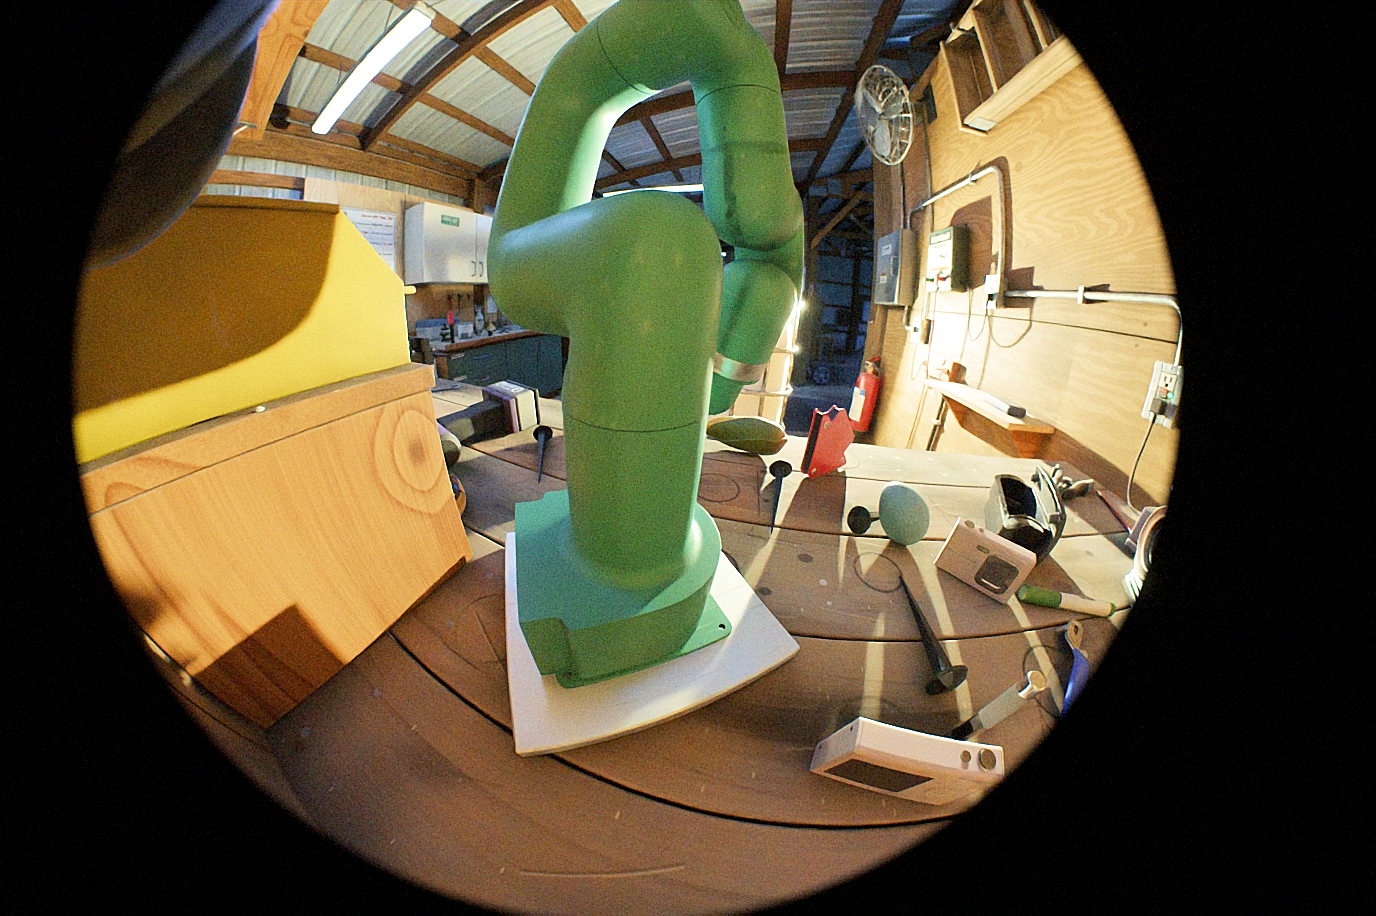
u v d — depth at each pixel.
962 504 0.265
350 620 0.124
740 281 0.231
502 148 2.297
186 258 0.053
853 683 0.117
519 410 0.527
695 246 0.108
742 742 0.098
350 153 1.375
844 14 0.796
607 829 0.053
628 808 0.065
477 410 0.493
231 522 0.070
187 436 0.055
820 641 0.158
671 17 0.106
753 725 0.108
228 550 0.065
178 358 0.056
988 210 0.538
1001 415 0.437
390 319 0.184
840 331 7.509
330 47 0.639
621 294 0.109
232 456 0.076
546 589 0.139
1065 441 0.288
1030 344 0.430
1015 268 0.466
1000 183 0.443
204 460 0.062
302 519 0.109
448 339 2.044
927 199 0.898
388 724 0.085
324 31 0.528
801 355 3.932
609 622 0.121
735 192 0.199
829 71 1.294
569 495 0.161
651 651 0.143
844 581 0.210
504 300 0.175
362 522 0.148
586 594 0.138
